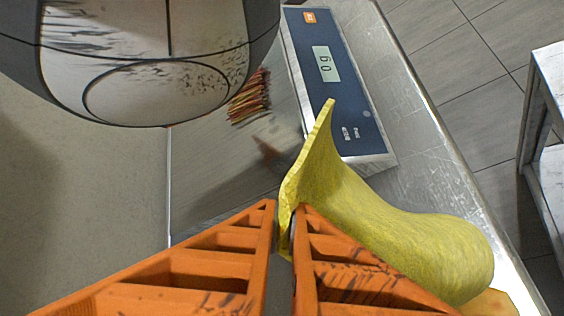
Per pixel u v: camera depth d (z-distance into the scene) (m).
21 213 0.381
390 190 0.378
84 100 0.090
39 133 0.439
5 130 0.406
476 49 1.146
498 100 1.045
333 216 0.119
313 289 0.050
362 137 0.369
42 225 0.394
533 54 0.452
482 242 0.234
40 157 0.427
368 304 0.059
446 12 1.268
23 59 0.077
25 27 0.069
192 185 0.446
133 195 0.522
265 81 0.421
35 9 0.065
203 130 0.475
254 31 0.096
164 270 0.056
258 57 0.111
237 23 0.087
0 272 0.342
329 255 0.070
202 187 0.431
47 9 0.066
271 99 0.403
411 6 1.382
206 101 0.110
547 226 0.765
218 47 0.089
